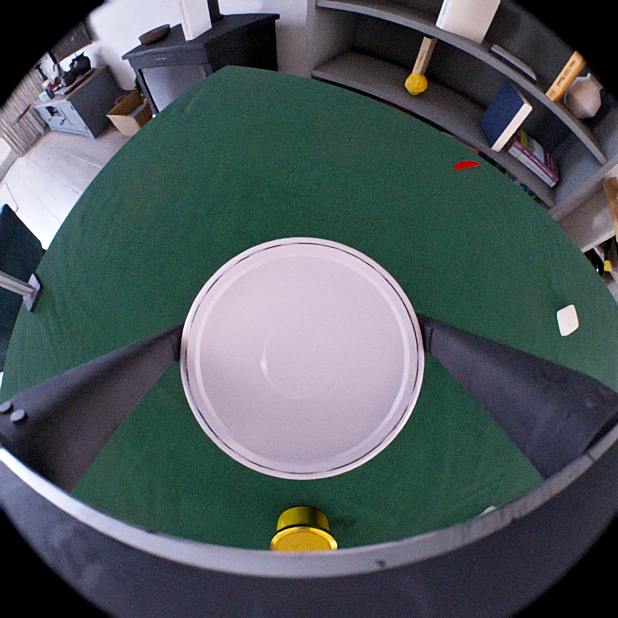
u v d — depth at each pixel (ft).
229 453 0.250
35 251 2.977
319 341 0.277
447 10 0.726
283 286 0.288
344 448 0.256
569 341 1.066
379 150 1.263
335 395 0.267
